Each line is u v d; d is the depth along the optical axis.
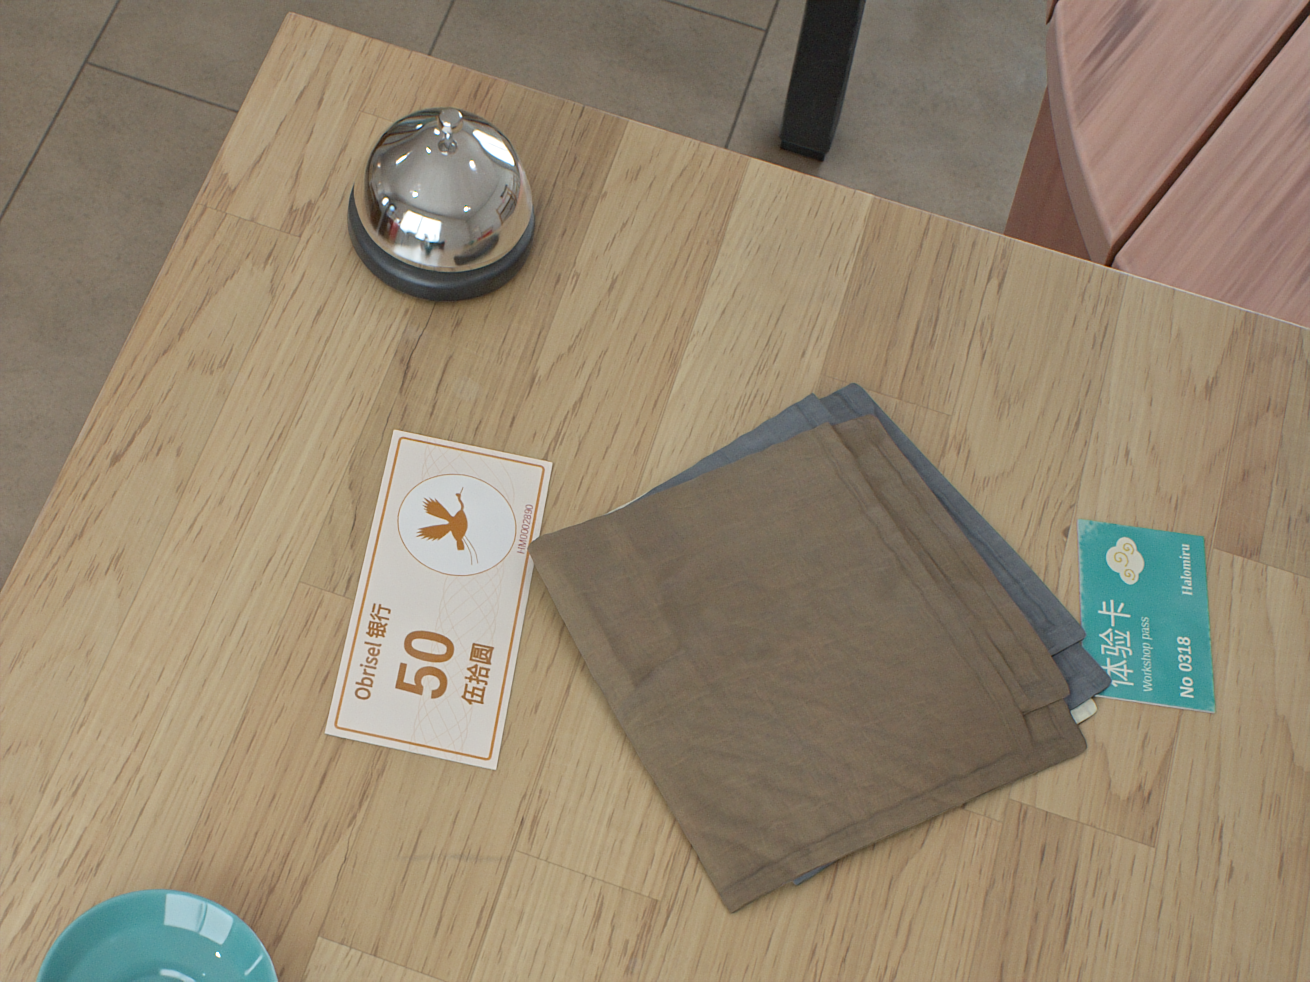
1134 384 1.254
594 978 1.064
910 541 1.178
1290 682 1.168
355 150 1.298
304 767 1.107
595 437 1.213
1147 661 1.168
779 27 2.777
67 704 1.114
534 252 1.271
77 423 2.428
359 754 1.112
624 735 1.127
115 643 1.133
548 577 1.152
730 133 2.690
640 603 1.148
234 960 1.039
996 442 1.229
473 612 1.155
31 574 1.148
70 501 1.171
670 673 1.130
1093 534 1.203
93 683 1.121
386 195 1.232
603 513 1.190
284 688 1.127
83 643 1.131
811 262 1.281
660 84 2.720
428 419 1.211
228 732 1.113
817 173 2.669
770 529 1.174
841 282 1.275
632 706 1.124
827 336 1.256
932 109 2.729
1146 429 1.240
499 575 1.166
